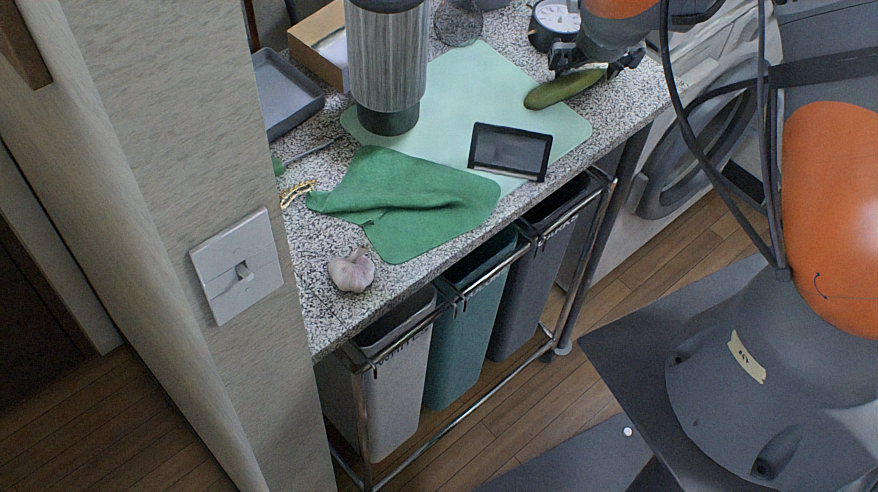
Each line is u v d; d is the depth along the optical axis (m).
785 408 0.814
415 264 1.035
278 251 0.695
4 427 1.828
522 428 1.883
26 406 1.859
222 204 0.599
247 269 0.659
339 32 1.241
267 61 1.231
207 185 0.573
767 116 0.662
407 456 1.831
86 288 1.740
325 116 1.179
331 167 1.123
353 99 1.201
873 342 0.748
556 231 1.425
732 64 1.693
